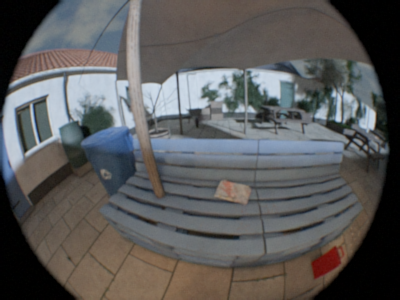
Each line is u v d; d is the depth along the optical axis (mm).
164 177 1092
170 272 538
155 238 524
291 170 806
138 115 606
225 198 782
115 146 1104
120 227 659
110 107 3064
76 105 1883
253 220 579
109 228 860
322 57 764
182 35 1004
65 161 1638
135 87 550
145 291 327
